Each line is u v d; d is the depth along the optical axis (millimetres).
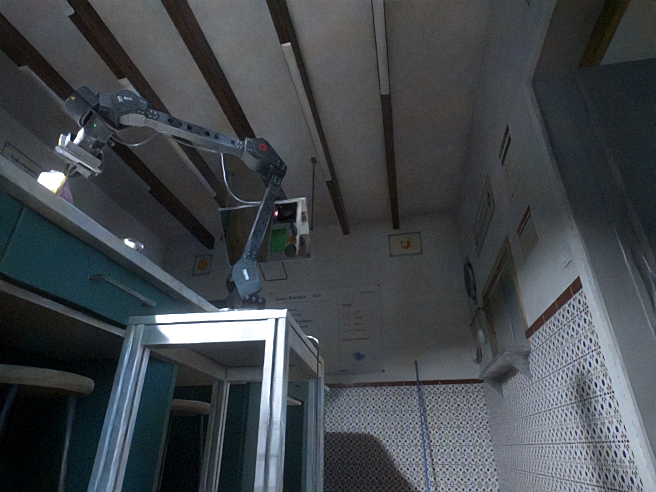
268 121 3449
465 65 2944
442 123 3470
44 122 3459
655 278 1398
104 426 672
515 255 2420
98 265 865
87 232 804
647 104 1685
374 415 3938
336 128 3524
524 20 1950
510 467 2965
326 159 3649
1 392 875
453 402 3830
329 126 3503
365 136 3615
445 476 3579
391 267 4607
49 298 822
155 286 1073
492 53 2561
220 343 719
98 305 855
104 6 2551
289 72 2999
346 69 2975
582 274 1515
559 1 1567
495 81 2545
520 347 2260
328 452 3883
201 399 1659
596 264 1473
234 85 3107
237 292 948
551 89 1871
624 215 1530
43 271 730
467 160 3685
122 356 725
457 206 4489
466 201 3907
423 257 4572
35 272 714
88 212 4162
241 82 3081
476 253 3620
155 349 784
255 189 4355
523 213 2204
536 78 1894
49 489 1040
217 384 1114
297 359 849
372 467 3741
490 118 2742
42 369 783
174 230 5175
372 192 4406
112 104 930
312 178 4178
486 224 3093
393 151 3550
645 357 1307
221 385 1110
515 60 2129
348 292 4576
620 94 1731
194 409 1317
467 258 3971
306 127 3513
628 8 2297
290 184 4273
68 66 2952
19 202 694
